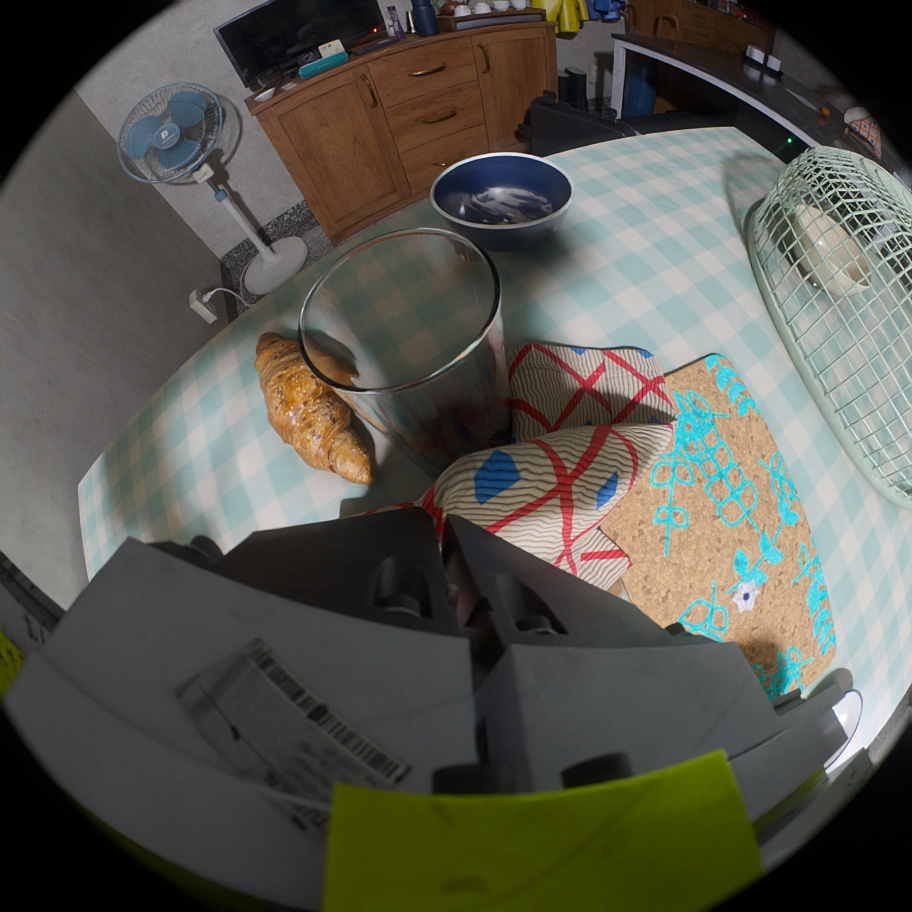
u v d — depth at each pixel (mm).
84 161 395
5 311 208
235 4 353
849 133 417
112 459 312
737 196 281
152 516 276
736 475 206
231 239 1355
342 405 242
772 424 213
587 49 1074
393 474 249
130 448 308
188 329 893
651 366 228
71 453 341
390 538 69
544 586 63
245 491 264
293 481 259
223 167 1018
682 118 1113
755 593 180
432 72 814
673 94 1149
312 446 224
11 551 171
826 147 131
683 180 296
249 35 485
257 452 272
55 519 269
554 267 278
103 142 478
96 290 485
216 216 1201
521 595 60
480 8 607
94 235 482
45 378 309
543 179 263
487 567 66
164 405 312
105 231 532
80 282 428
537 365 228
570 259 278
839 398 204
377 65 716
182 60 459
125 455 307
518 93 1011
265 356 253
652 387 220
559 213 225
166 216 937
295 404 226
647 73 1027
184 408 304
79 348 410
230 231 1315
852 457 184
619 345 250
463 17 619
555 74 943
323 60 627
